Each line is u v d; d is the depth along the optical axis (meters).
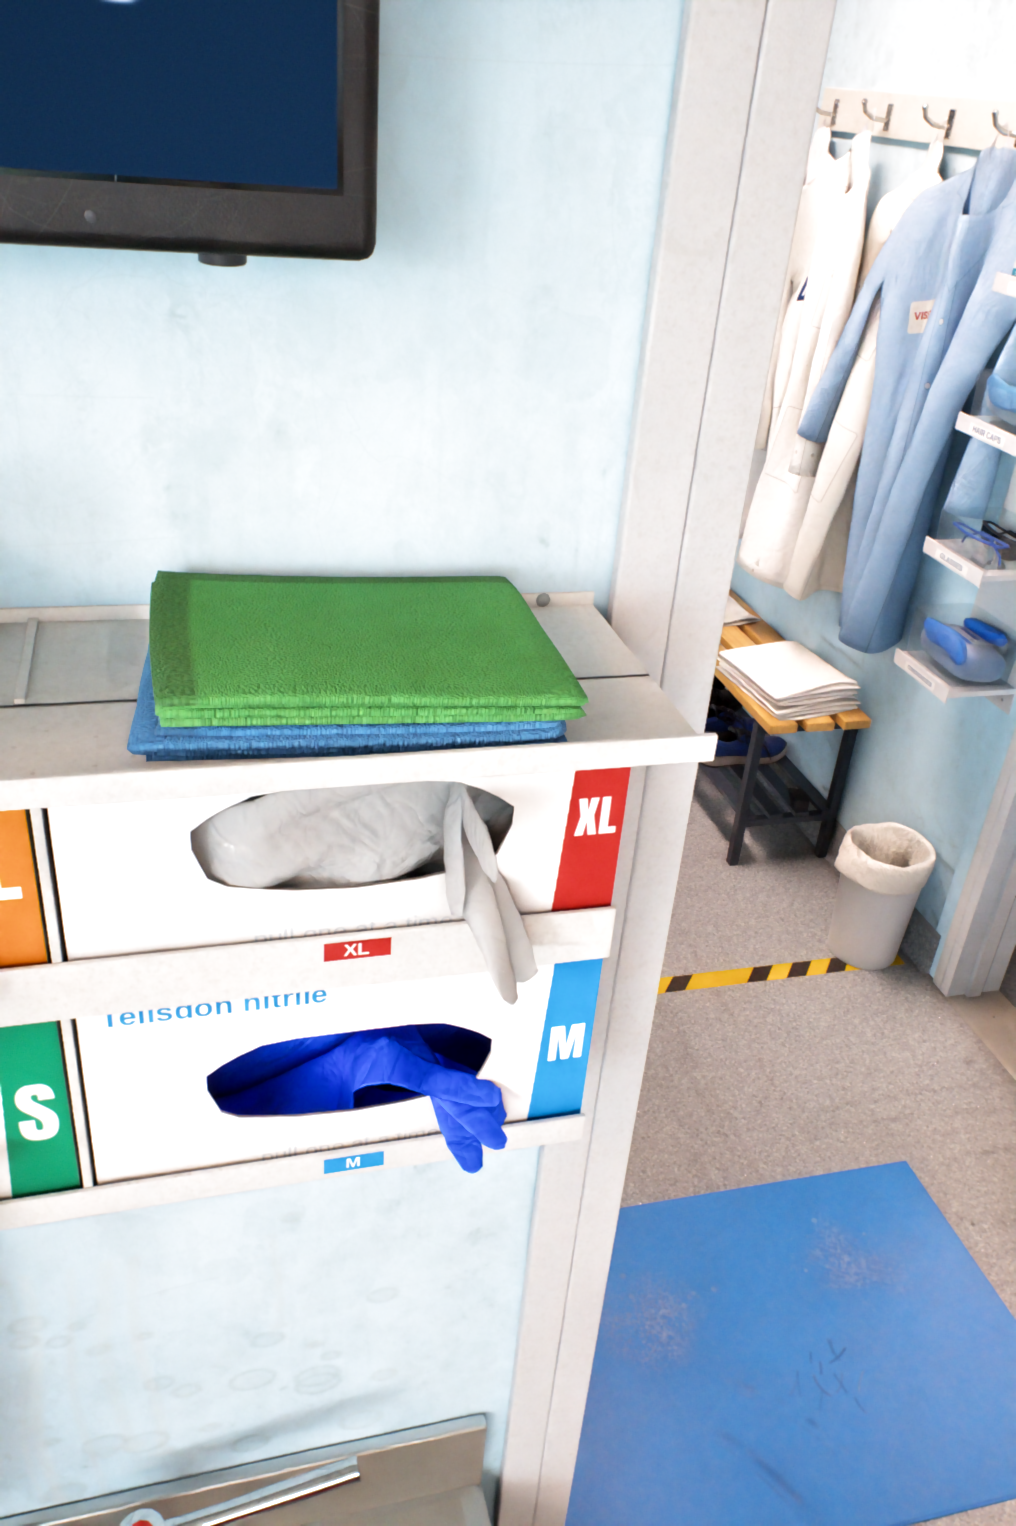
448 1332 0.820
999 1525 1.754
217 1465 0.828
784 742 3.367
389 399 0.493
